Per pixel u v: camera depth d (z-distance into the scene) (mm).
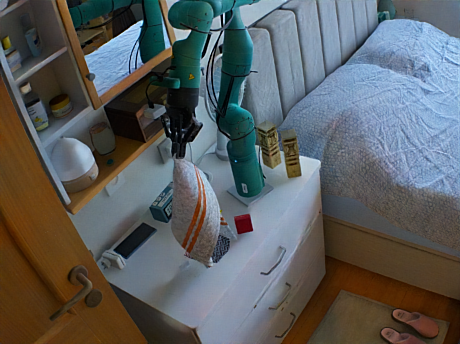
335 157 1782
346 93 1910
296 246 1665
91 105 1160
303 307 1914
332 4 2225
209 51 1720
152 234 1501
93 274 994
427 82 2108
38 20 1046
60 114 1125
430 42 2316
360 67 2090
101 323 1056
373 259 1990
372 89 1905
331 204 1904
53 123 1124
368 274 2081
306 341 1871
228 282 1290
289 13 1921
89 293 992
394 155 1693
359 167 1702
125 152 1309
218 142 1741
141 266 1403
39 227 847
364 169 1685
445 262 1703
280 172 1631
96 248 1464
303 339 1882
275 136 1590
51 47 1070
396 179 1637
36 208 830
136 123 1288
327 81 2057
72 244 924
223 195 1595
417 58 2198
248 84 1797
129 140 1357
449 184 1547
